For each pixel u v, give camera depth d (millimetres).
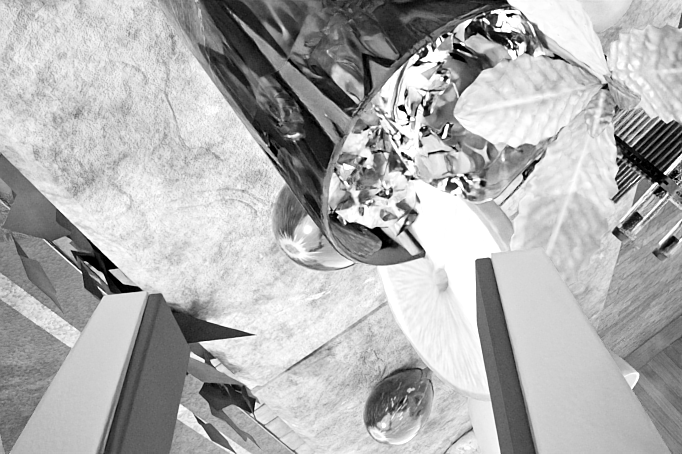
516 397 63
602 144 105
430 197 136
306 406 552
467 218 127
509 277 74
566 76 100
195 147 295
